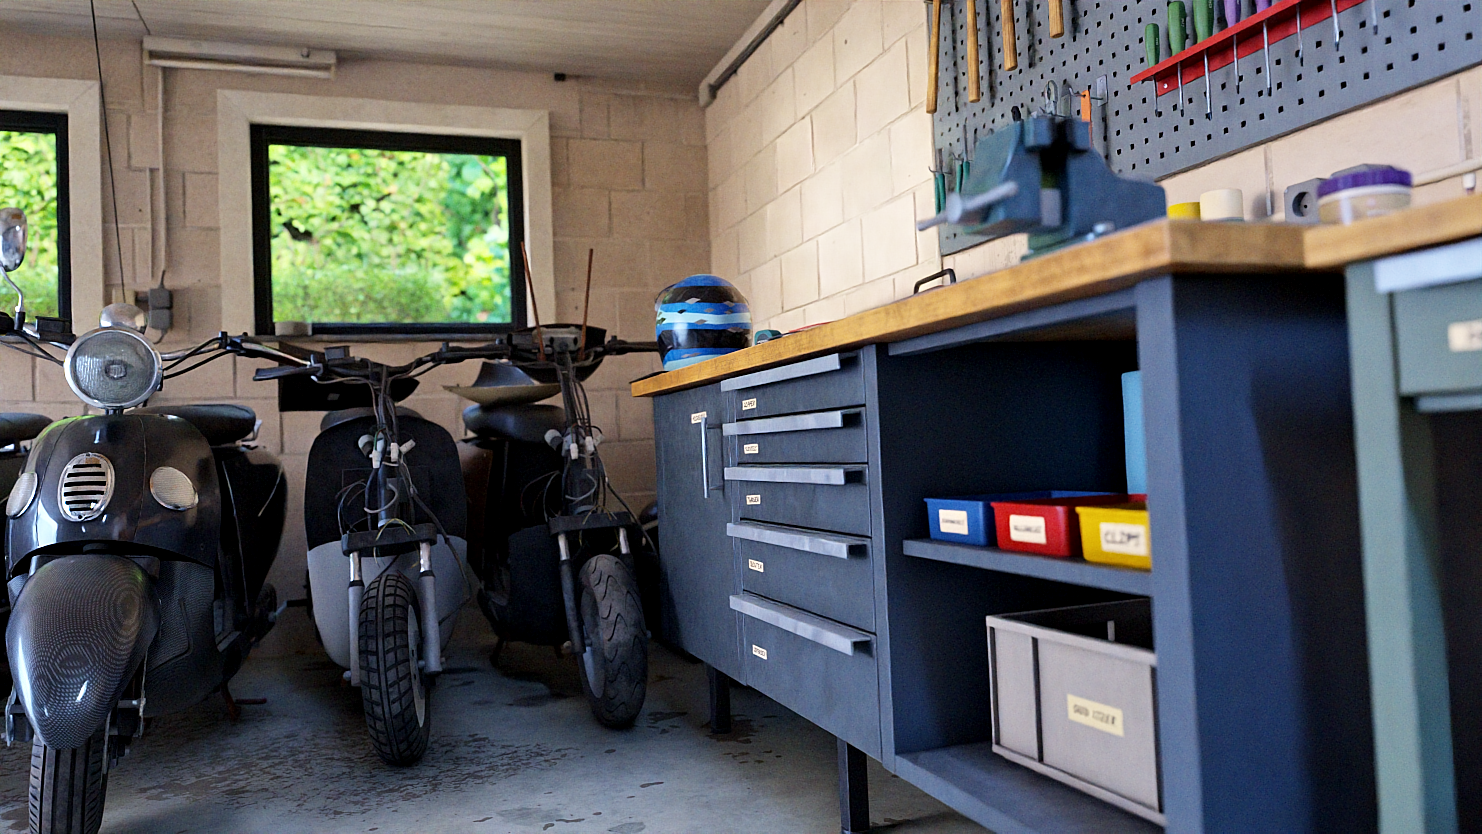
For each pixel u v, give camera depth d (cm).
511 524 343.5
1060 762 138.3
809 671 182.9
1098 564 116.5
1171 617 99.6
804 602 184.2
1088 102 205.5
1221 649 98.4
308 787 228.5
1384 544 87.8
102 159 378.7
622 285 439.1
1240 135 175.6
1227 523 99.3
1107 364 169.6
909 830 188.7
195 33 378.7
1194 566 97.8
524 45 402.2
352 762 246.3
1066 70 218.3
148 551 233.2
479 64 419.7
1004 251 245.1
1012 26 226.6
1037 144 105.8
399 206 621.4
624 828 195.6
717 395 226.8
